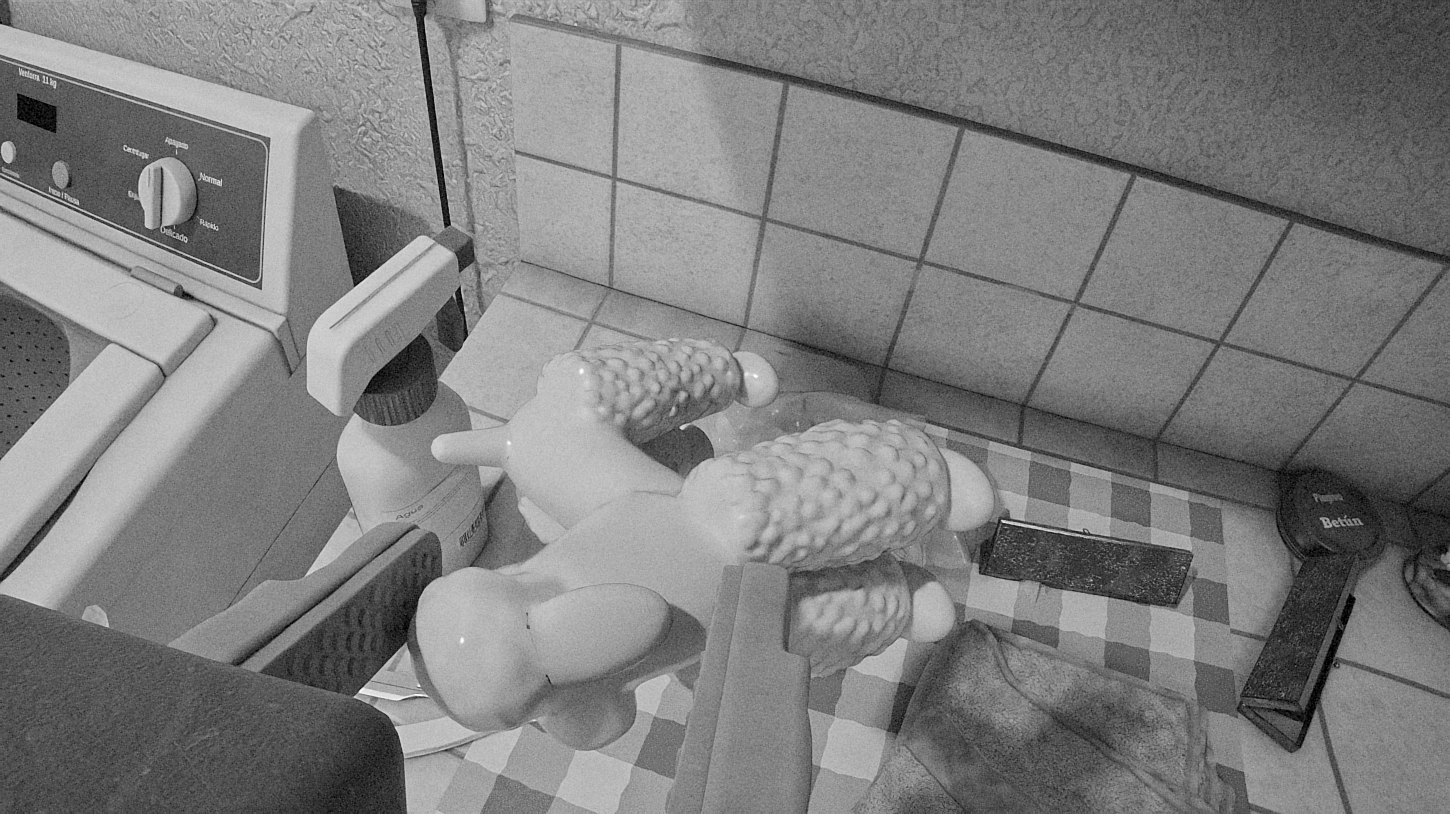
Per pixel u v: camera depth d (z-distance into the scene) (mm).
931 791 389
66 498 513
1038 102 510
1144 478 582
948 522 185
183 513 572
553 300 706
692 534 159
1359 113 429
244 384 614
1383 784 414
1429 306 462
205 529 600
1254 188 482
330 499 777
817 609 172
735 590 132
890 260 603
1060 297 568
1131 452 601
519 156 670
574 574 145
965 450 604
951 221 567
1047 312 579
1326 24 412
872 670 479
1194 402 574
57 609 459
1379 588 503
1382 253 456
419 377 408
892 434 182
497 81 651
